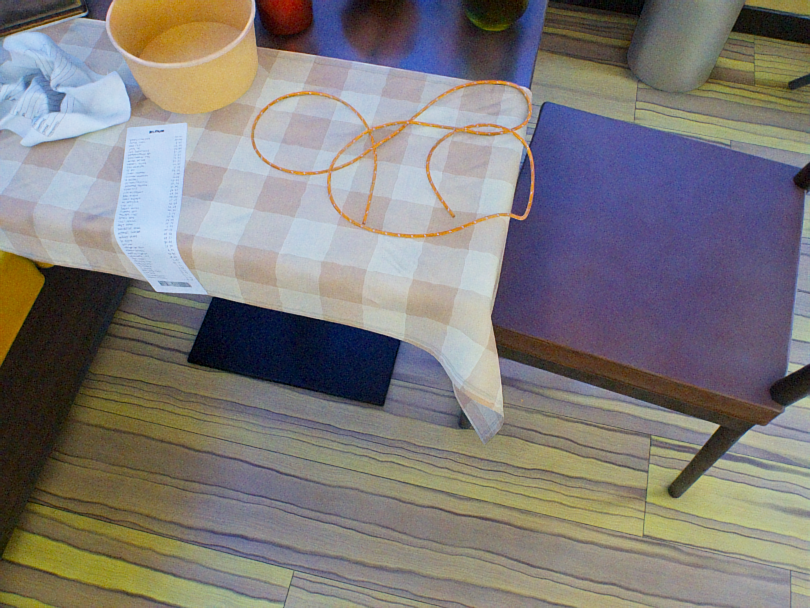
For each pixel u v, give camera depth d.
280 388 1.425
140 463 1.353
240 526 1.300
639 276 1.011
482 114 0.774
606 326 0.975
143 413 1.400
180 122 0.769
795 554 1.276
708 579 1.256
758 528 1.297
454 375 0.694
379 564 1.269
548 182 1.088
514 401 1.412
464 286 0.671
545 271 1.015
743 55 1.857
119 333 1.481
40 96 0.739
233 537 1.290
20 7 0.833
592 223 1.053
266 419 1.395
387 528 1.298
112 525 1.300
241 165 0.741
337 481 1.338
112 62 0.811
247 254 0.690
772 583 1.253
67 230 0.713
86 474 1.343
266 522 1.303
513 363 1.450
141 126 0.766
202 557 1.274
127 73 0.803
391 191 0.726
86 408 1.404
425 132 0.762
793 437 1.377
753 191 1.081
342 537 1.291
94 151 0.750
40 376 1.212
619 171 1.098
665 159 1.109
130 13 0.771
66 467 1.349
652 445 1.370
